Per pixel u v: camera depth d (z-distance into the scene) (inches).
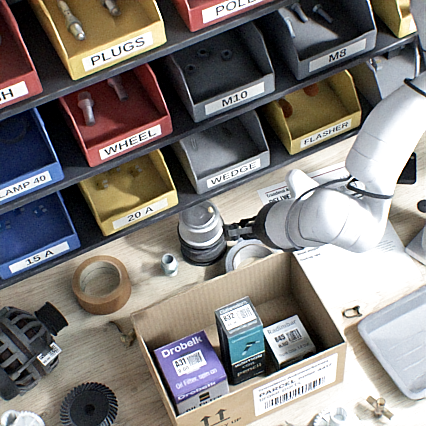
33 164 51.73
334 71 54.29
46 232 57.63
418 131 44.95
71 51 46.58
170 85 54.45
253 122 58.62
